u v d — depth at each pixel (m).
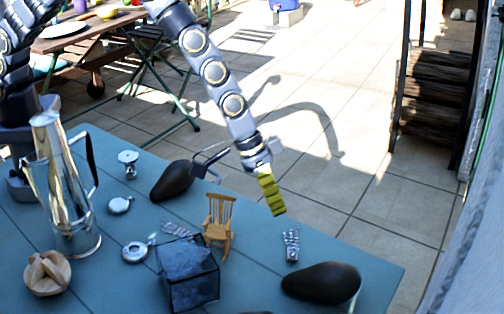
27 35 0.658
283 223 0.575
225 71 0.511
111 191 0.792
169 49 3.338
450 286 0.318
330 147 1.476
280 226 0.571
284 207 0.487
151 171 0.827
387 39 2.392
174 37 0.536
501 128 0.251
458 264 0.308
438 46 2.045
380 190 1.141
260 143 0.517
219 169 1.569
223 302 0.469
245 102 0.507
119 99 2.512
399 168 1.202
